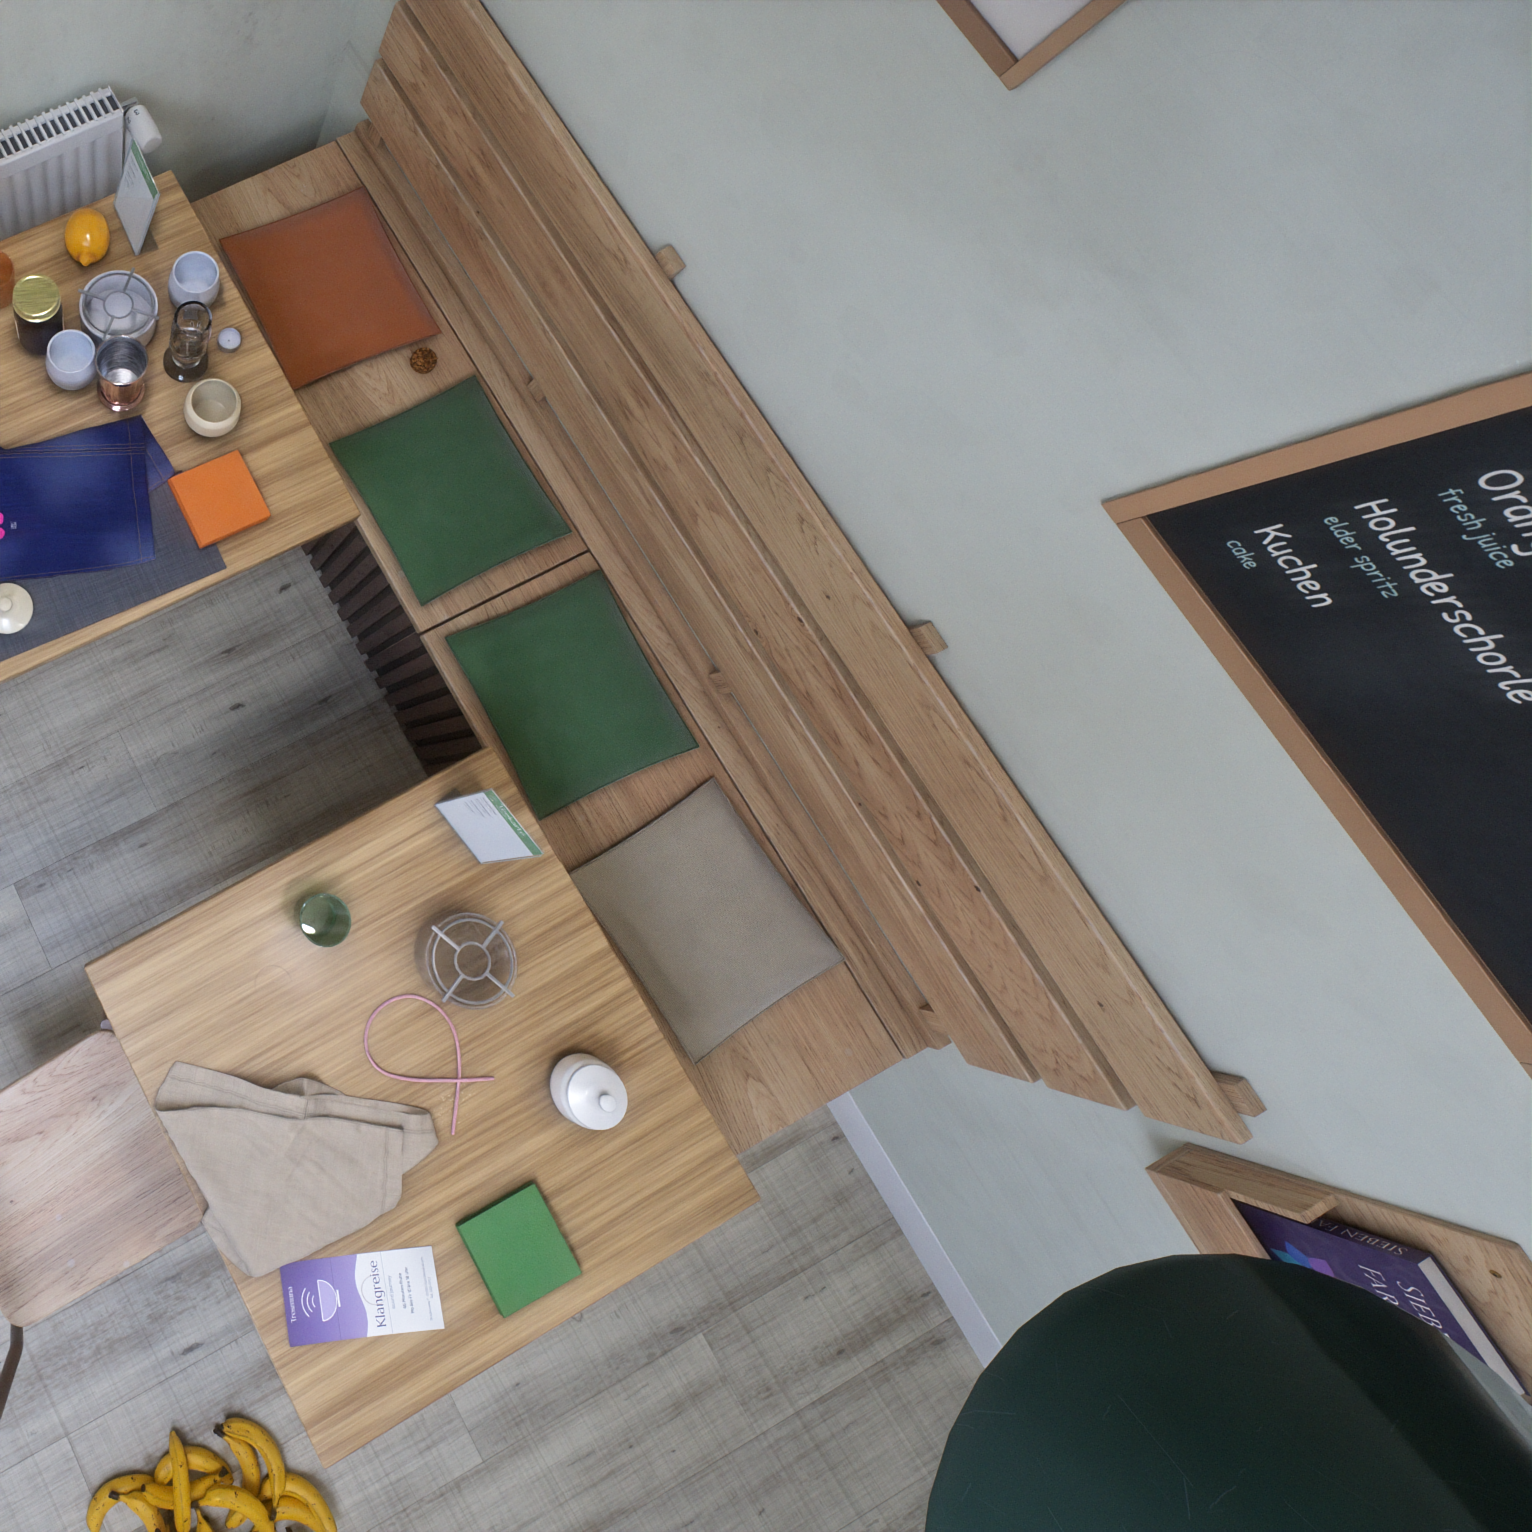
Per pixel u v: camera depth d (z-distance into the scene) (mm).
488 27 1474
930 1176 1772
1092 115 874
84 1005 2014
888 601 1276
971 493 1133
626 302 1448
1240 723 979
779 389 1318
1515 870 829
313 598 2205
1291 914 1013
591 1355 1873
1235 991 1103
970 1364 1869
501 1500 1820
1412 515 792
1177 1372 361
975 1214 1701
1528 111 656
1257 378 848
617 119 1371
